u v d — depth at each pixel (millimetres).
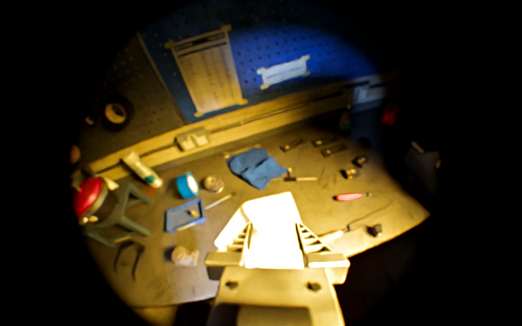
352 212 589
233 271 104
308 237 151
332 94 841
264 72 665
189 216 710
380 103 939
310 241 141
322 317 72
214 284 525
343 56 671
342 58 677
